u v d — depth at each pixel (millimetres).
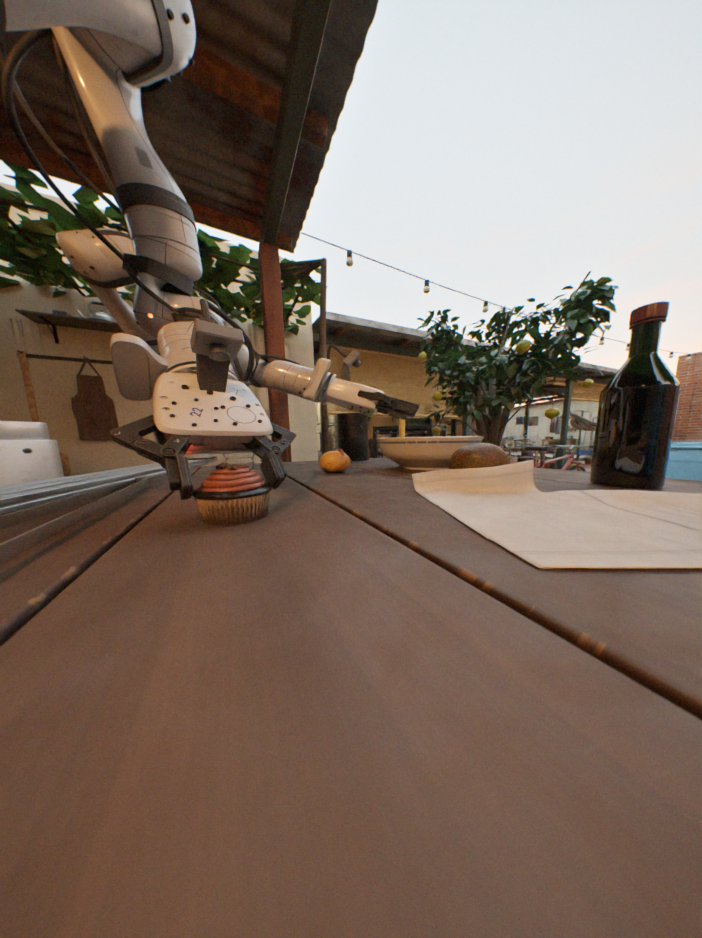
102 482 391
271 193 1136
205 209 1378
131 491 334
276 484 250
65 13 191
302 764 55
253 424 262
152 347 612
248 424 259
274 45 828
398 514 239
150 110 992
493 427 1651
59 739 60
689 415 5528
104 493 321
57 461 1092
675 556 143
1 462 950
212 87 867
